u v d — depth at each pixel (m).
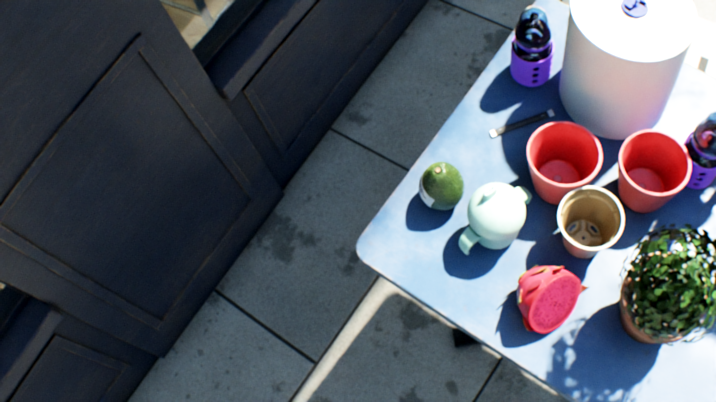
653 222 0.896
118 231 1.344
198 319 1.779
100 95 1.116
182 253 1.590
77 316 1.348
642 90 0.838
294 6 1.452
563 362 0.840
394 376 1.607
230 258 1.802
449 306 0.908
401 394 1.583
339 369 1.642
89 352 1.462
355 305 1.709
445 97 1.932
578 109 0.957
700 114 0.952
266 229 1.859
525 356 0.855
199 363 1.722
